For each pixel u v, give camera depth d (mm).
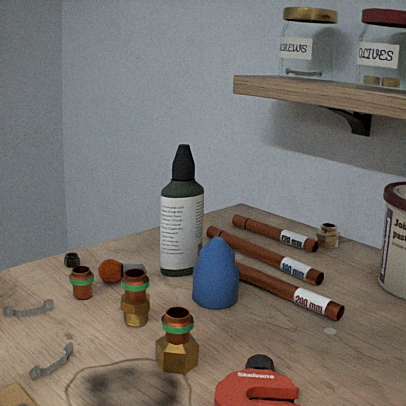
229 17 671
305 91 492
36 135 1033
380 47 438
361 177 575
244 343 377
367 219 580
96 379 324
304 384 328
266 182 685
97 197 1020
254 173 697
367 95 443
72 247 1150
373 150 556
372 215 574
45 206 1094
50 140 1060
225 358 357
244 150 702
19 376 320
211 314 417
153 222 893
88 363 342
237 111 697
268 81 524
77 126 1026
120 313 412
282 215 675
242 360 355
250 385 294
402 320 412
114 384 321
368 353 364
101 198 1009
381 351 366
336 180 602
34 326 383
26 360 338
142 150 875
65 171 1102
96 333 380
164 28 772
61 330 380
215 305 423
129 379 327
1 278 458
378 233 572
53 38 997
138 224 929
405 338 384
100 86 935
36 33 966
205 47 716
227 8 670
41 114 1028
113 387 318
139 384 323
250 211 686
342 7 543
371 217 575
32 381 316
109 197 985
